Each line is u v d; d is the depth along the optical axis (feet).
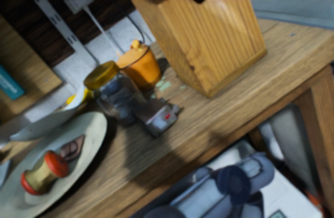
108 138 1.396
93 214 1.050
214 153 1.213
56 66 2.296
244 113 1.082
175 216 0.287
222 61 1.119
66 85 2.382
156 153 1.071
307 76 1.108
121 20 2.309
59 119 1.614
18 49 2.078
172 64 1.363
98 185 1.115
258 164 0.375
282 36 1.257
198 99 1.220
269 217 2.247
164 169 1.071
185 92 1.338
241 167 0.374
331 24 1.314
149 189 1.091
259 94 1.063
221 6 1.019
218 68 1.124
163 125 1.100
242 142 3.096
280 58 1.127
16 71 2.143
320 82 1.240
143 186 1.073
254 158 0.387
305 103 1.375
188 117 1.149
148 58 1.506
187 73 1.202
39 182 1.212
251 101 1.065
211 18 1.021
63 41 2.218
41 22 2.100
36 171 1.228
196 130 1.048
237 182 0.338
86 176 1.220
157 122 1.130
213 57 1.093
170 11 0.945
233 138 1.211
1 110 2.236
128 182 1.038
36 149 1.662
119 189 1.038
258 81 1.083
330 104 1.335
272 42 1.264
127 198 1.073
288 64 1.065
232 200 0.324
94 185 1.131
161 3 0.921
